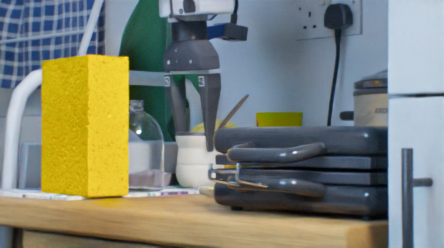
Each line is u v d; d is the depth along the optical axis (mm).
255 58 1864
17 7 2376
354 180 999
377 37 1659
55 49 2260
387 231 976
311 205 1036
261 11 1855
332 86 1693
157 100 2057
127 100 1377
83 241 1251
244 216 1054
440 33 871
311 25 1754
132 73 1767
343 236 934
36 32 2319
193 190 1502
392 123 907
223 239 1051
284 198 1062
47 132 1433
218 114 1935
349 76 1701
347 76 1704
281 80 1815
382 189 993
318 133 1030
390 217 907
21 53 2366
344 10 1672
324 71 1741
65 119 1390
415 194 888
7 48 2374
